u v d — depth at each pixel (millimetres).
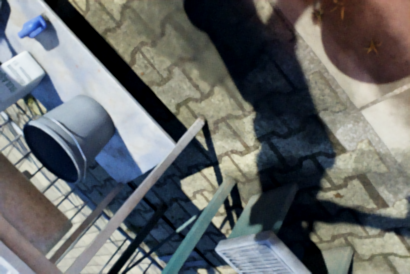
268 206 1405
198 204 1879
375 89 1010
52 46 1325
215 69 1263
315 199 1416
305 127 1223
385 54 934
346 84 1045
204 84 1334
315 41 1013
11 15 1337
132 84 1544
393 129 1055
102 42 1473
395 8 848
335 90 1081
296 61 1089
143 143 1416
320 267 1509
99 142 1371
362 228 1382
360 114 1087
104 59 1534
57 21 1218
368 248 1432
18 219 1018
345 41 962
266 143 1362
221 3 1087
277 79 1158
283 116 1242
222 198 1518
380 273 1490
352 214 1363
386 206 1255
